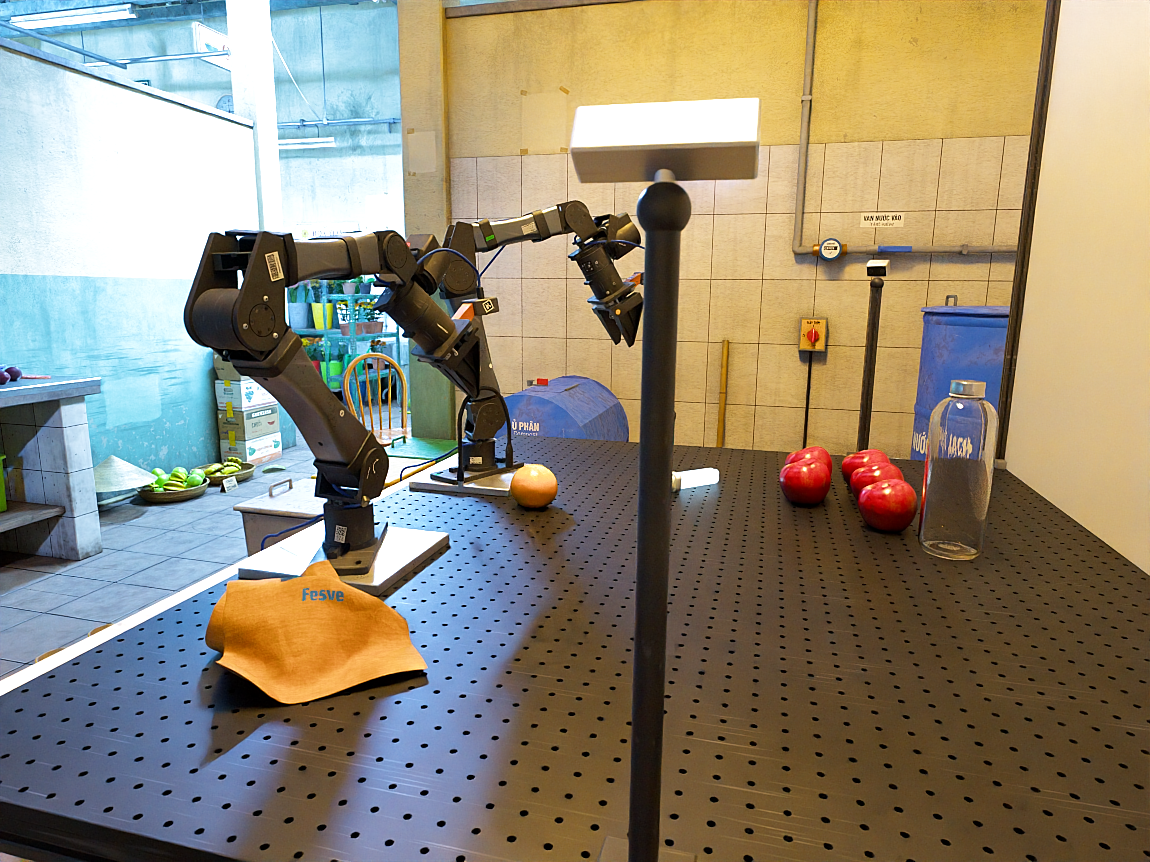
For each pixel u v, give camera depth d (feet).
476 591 2.866
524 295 10.103
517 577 3.012
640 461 1.249
